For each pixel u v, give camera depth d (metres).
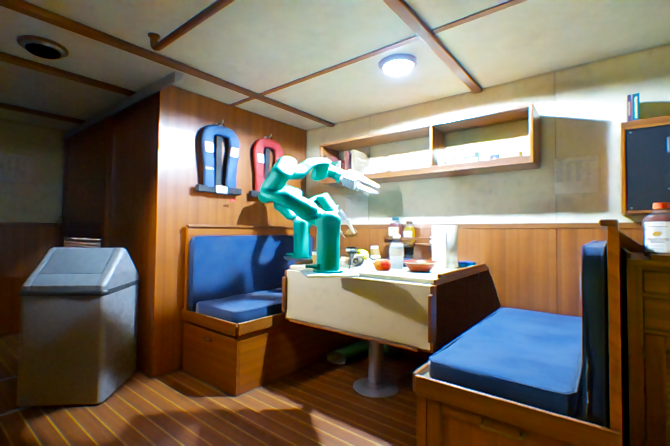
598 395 0.786
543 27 1.328
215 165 2.079
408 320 1.336
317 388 1.679
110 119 2.189
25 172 2.574
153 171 1.845
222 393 1.620
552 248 1.673
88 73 1.748
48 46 1.452
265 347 1.724
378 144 2.292
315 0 1.182
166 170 1.849
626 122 1.403
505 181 1.812
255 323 1.659
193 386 1.690
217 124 2.086
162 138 1.834
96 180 2.299
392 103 2.128
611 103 1.551
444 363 1.011
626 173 1.401
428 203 2.071
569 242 1.631
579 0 1.172
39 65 1.639
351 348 2.060
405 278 1.377
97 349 1.500
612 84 1.550
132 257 1.975
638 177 1.378
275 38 1.418
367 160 2.320
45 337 1.482
